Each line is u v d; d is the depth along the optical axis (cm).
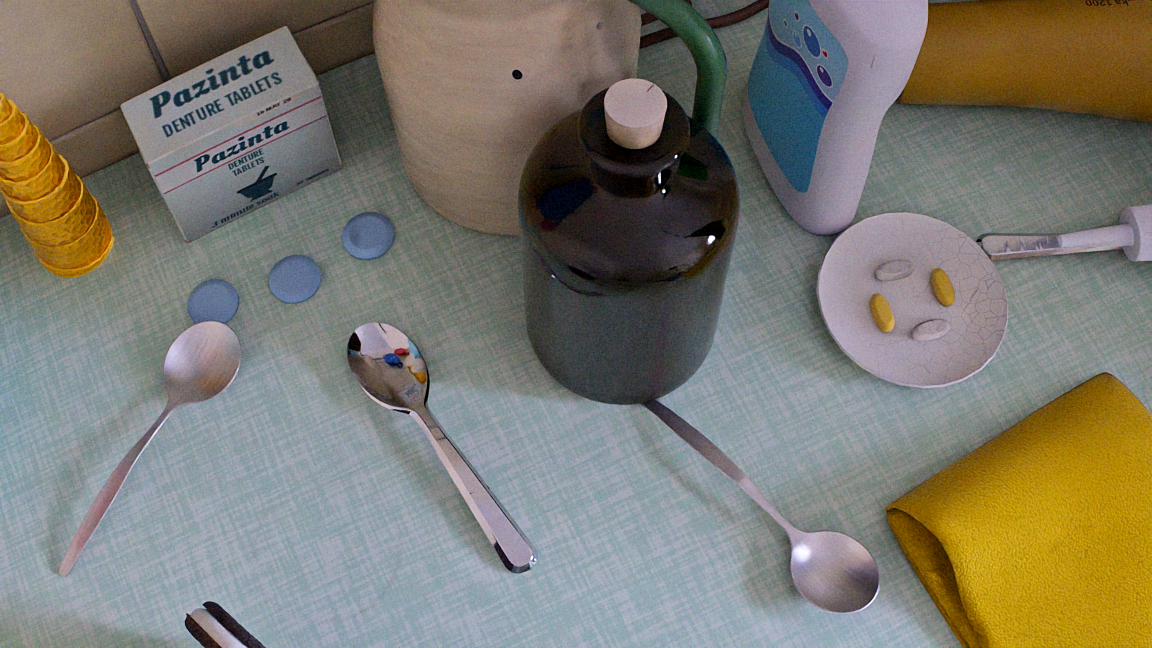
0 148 53.8
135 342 62.9
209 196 61.6
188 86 58.2
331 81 66.8
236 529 60.2
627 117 45.2
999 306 61.6
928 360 61.4
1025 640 57.4
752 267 63.4
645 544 59.7
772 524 59.8
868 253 62.9
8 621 59.1
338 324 62.9
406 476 60.7
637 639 58.5
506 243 63.9
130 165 65.7
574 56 52.0
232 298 62.8
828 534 59.1
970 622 57.5
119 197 65.2
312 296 63.3
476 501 59.5
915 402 61.3
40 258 63.7
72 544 59.6
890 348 61.6
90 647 58.8
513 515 60.1
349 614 59.0
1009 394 61.4
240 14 60.3
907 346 61.6
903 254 62.9
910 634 58.3
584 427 61.2
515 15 49.0
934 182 64.6
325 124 61.1
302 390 62.0
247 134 58.9
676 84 66.4
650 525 59.9
